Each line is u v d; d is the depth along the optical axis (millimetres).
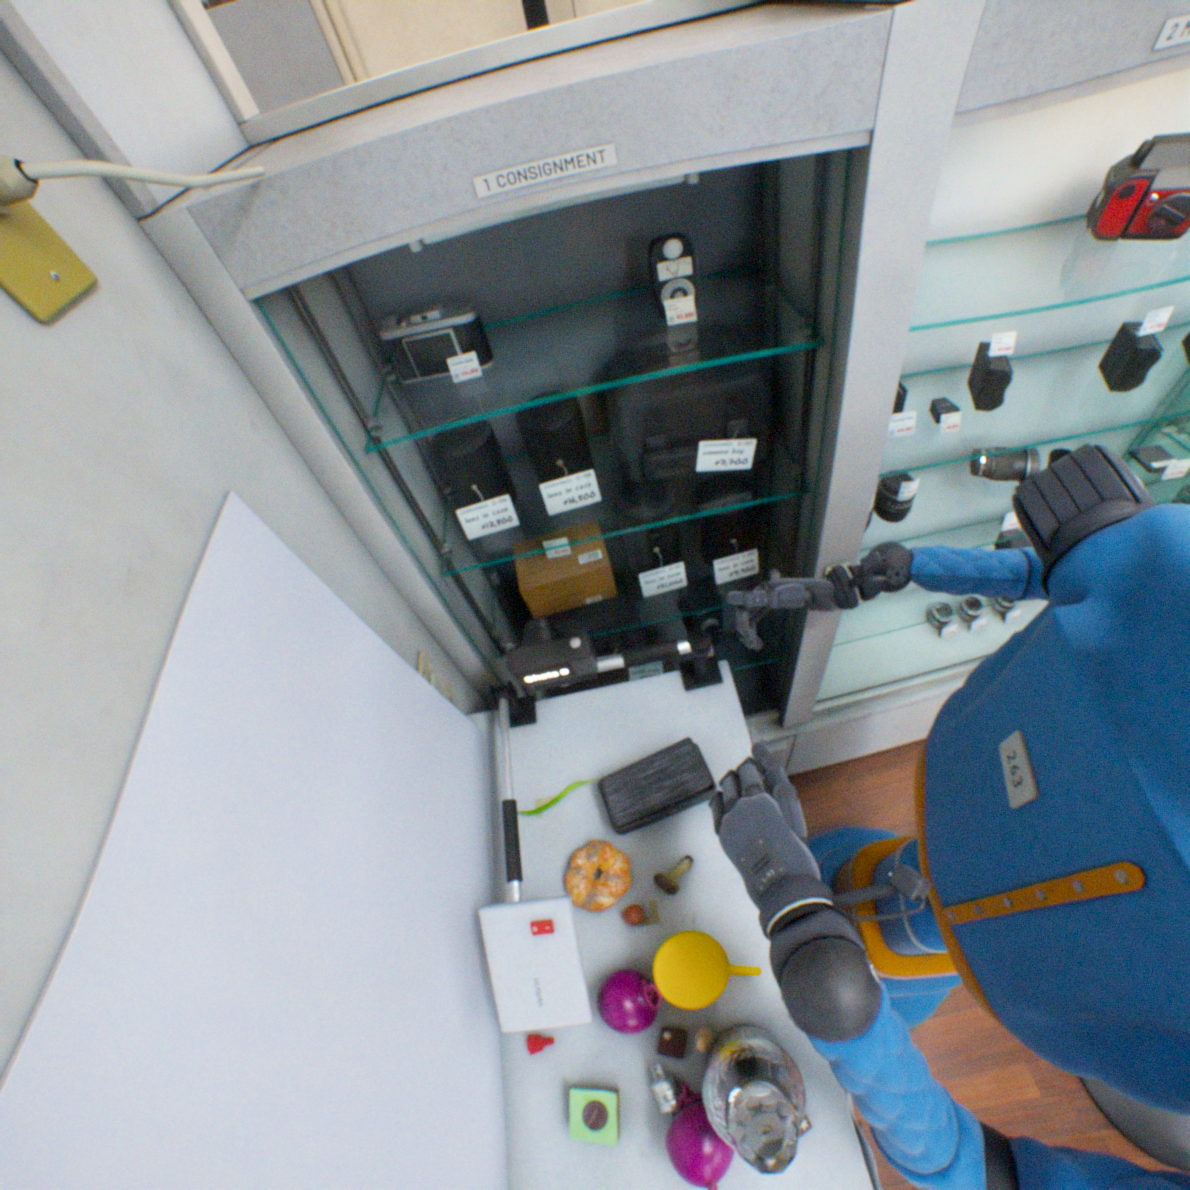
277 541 505
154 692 332
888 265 505
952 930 540
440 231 440
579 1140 520
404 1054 450
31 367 286
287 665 476
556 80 389
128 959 264
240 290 442
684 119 391
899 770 1719
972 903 503
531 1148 546
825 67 370
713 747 803
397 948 499
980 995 501
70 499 297
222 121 505
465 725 827
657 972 560
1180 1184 305
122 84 385
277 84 2523
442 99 454
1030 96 401
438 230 439
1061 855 393
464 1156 477
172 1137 259
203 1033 289
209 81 496
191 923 305
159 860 298
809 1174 493
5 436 266
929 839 595
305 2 2320
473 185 412
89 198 346
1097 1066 388
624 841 747
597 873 728
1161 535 353
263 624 458
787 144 415
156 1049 263
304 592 529
